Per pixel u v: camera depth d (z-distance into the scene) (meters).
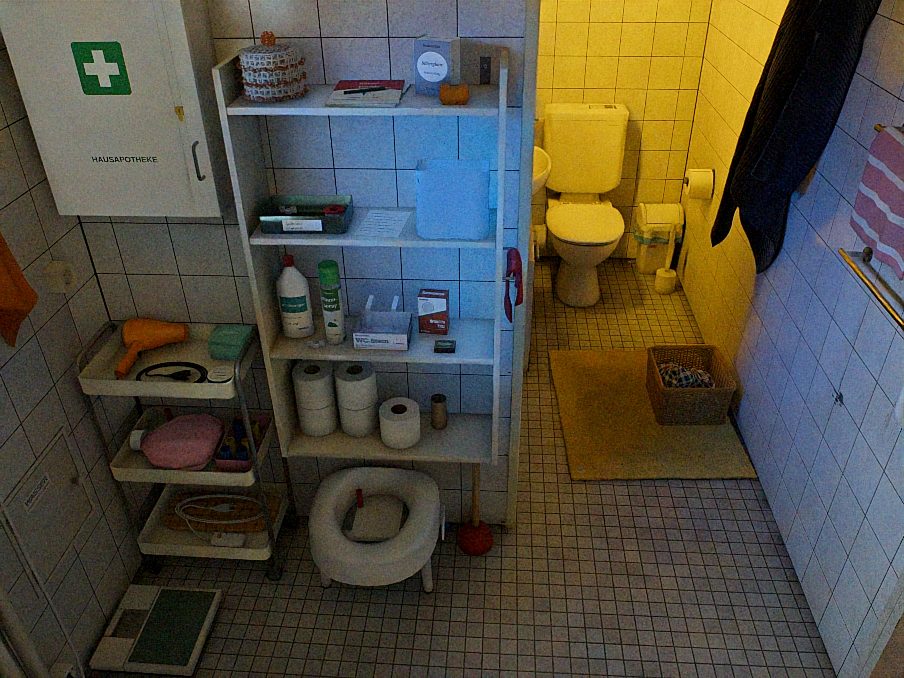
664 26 3.367
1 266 1.509
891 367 1.716
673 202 3.827
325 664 1.999
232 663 2.004
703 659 1.994
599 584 2.211
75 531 1.921
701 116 3.444
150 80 1.547
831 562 1.994
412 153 1.750
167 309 2.042
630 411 2.893
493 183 1.777
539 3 1.541
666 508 2.466
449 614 2.130
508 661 2.000
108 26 1.492
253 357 1.968
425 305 1.877
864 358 1.847
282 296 1.849
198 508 2.306
